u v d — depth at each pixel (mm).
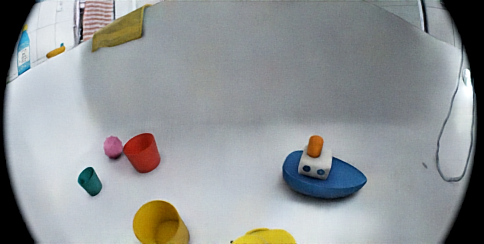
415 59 246
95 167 301
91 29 649
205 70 410
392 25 242
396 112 350
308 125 411
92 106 418
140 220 161
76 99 354
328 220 184
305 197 234
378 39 288
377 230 131
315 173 215
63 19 341
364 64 337
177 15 342
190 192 263
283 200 236
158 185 275
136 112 471
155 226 186
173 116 464
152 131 455
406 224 102
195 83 427
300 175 233
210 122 450
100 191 234
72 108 335
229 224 205
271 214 215
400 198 155
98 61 383
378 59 317
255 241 122
